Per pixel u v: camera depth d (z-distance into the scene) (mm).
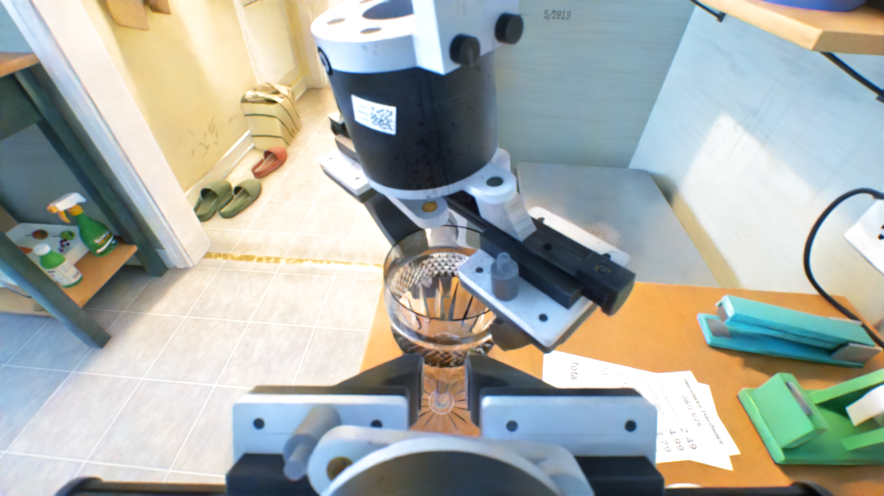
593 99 897
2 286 1113
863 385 288
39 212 1298
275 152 1936
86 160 1071
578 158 1007
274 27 2296
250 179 1771
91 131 1037
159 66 1456
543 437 89
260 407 89
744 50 610
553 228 132
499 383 132
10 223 1265
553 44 821
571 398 92
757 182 567
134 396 1054
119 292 1330
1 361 1119
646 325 383
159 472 916
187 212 1373
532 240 127
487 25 93
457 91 107
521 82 882
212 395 1064
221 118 1860
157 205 1235
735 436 303
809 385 337
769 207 542
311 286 1375
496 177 128
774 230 530
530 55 840
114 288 1342
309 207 1726
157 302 1302
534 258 124
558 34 807
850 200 427
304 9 2463
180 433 985
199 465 931
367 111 110
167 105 1511
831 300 405
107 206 1156
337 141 201
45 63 911
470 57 90
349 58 99
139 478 905
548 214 149
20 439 959
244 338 1206
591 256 113
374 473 60
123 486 85
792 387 274
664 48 809
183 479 907
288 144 2141
